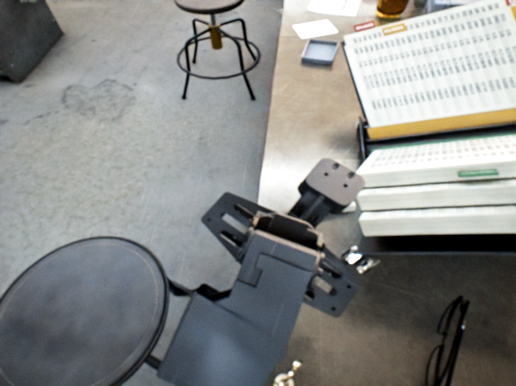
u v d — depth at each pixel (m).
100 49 2.904
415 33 0.817
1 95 2.582
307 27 1.279
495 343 0.636
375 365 0.621
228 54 2.776
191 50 2.836
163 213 1.883
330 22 1.295
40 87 2.620
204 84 2.551
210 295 0.328
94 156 2.163
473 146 0.680
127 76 2.656
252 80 2.554
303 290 0.293
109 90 2.560
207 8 1.962
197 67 2.687
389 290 0.690
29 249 1.806
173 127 2.285
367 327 0.654
